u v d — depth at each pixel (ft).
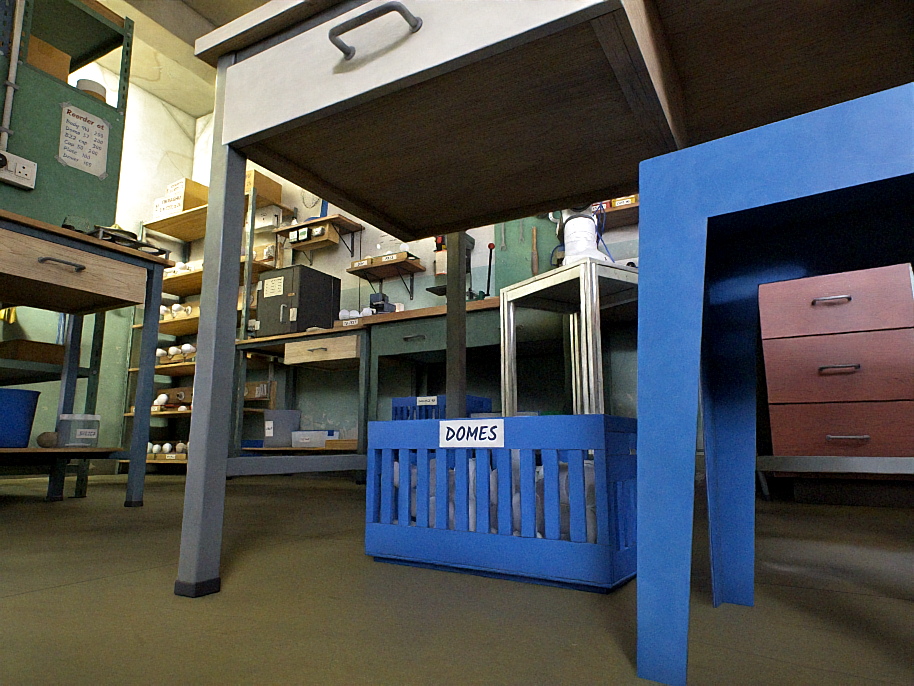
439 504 2.824
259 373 13.457
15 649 1.755
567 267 6.139
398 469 3.050
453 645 1.754
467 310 8.528
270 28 2.601
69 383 6.904
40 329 12.363
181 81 14.544
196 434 2.459
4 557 3.239
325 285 11.355
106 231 5.913
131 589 2.472
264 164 2.841
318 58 2.425
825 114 1.509
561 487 2.648
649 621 1.528
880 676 1.550
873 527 4.471
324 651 1.706
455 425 2.837
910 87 1.413
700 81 2.975
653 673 1.500
